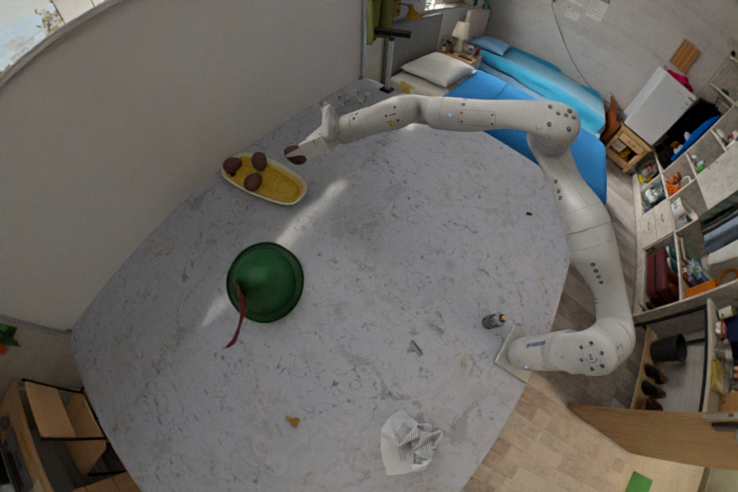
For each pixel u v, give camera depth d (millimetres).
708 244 777
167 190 685
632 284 1423
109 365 466
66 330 472
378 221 743
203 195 783
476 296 634
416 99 467
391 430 449
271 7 566
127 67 363
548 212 784
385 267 673
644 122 1587
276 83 808
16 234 262
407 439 424
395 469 412
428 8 1542
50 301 399
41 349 500
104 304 559
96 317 532
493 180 844
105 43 281
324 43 843
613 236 277
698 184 1005
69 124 307
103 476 597
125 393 437
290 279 612
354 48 992
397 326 596
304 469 411
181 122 597
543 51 2194
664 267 1169
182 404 456
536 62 2269
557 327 1299
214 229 717
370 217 749
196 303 598
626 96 1769
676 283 1061
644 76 1442
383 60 1565
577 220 311
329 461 425
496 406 486
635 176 2038
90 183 428
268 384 511
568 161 356
